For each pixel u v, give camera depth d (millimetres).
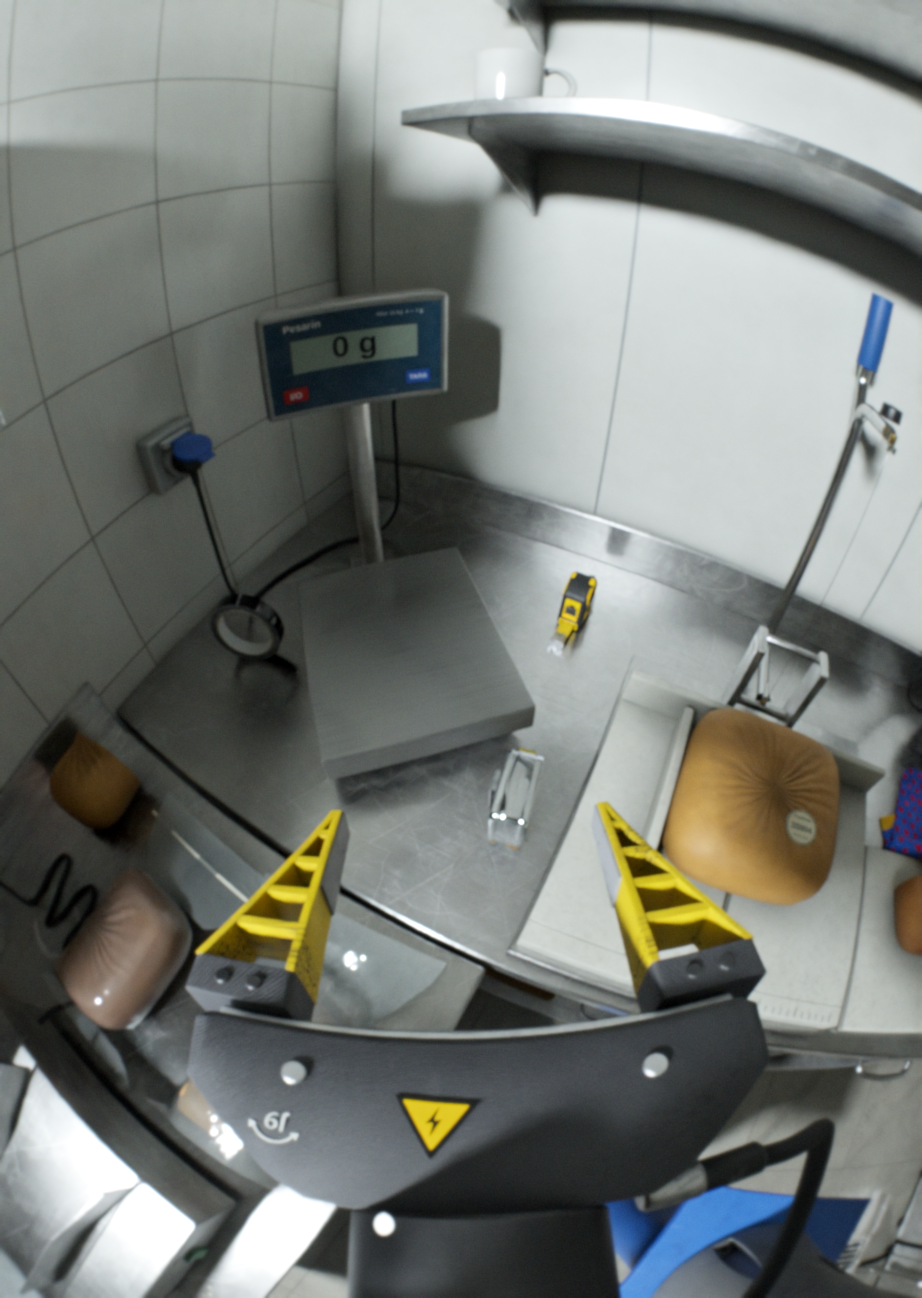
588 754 598
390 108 402
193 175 325
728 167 293
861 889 445
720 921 114
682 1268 175
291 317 442
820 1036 321
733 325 498
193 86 210
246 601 605
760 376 528
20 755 435
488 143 330
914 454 463
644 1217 358
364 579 687
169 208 333
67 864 424
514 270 572
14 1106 131
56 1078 190
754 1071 67
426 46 298
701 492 692
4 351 252
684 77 251
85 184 209
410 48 303
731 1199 246
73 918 384
